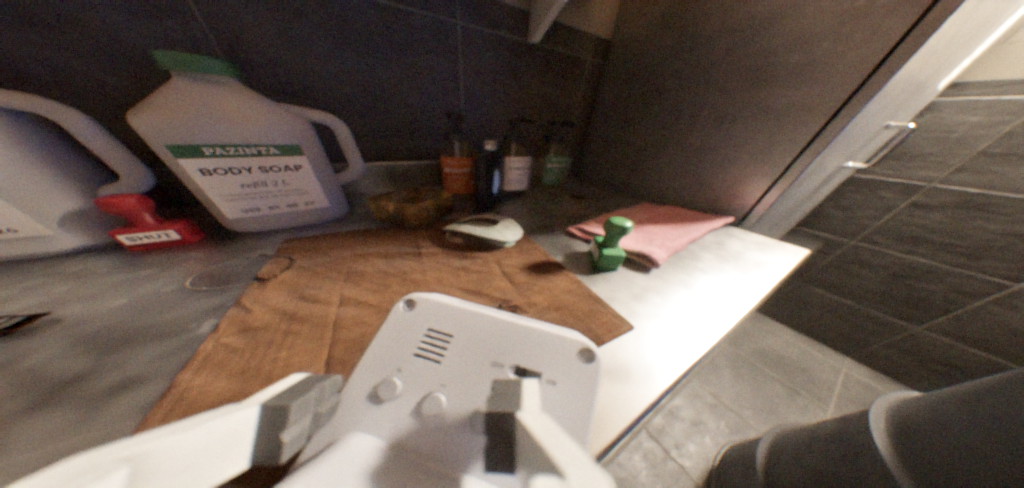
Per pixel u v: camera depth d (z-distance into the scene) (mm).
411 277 209
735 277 243
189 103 196
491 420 57
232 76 211
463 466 67
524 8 392
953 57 383
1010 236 634
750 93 348
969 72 622
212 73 200
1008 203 625
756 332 1034
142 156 287
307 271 208
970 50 435
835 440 403
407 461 67
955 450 283
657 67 441
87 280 183
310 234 271
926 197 717
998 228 643
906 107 469
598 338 161
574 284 215
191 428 51
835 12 272
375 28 320
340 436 72
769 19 314
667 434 665
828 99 292
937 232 717
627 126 523
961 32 294
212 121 202
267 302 173
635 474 584
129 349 135
